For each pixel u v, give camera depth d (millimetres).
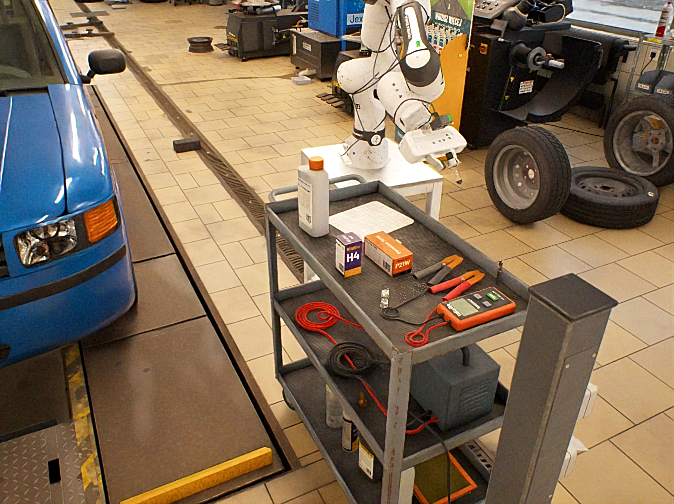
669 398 2224
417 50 1436
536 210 3272
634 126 3967
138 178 4234
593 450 2006
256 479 1886
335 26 6240
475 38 4278
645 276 2979
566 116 5366
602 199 3365
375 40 1863
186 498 1823
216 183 3993
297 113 5415
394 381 1205
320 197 1593
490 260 1473
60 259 1922
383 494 1407
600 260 3116
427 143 1472
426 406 1497
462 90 4131
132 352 2431
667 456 1984
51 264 1906
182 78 6561
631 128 3967
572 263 3089
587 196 3405
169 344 2477
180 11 11139
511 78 4326
